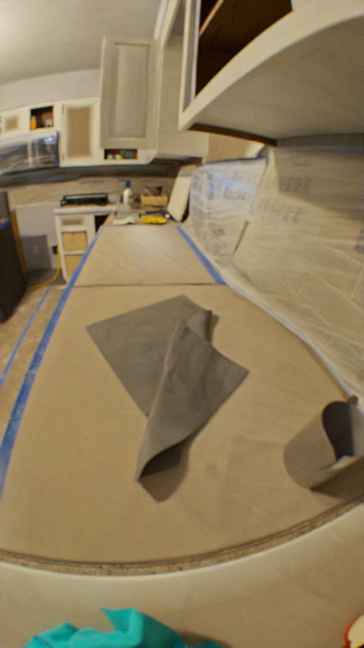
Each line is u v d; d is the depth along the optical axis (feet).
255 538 0.637
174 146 3.704
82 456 0.912
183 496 0.799
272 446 0.991
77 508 0.713
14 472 0.782
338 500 0.713
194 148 3.761
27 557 0.496
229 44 1.100
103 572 0.515
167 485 0.837
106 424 1.067
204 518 0.721
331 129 1.049
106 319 1.807
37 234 9.100
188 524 0.701
